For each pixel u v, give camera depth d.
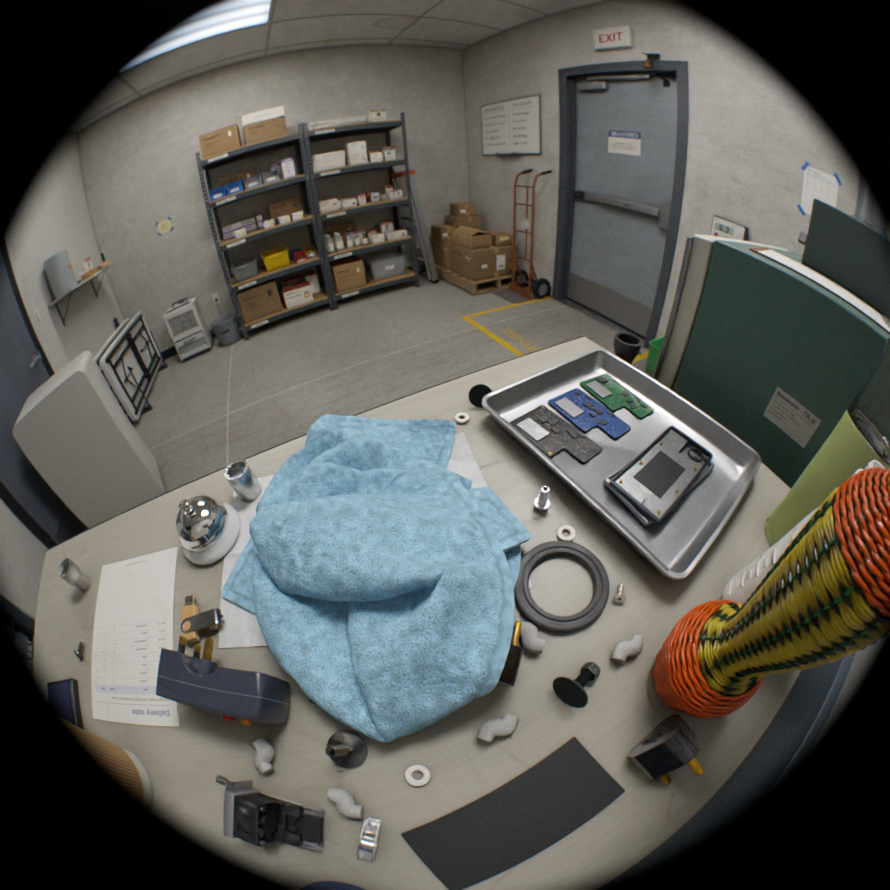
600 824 0.114
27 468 0.811
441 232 3.250
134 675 0.184
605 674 0.212
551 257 2.865
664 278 1.947
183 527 0.279
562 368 0.483
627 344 0.534
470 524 0.291
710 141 1.129
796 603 0.083
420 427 0.425
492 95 2.338
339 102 2.202
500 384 0.502
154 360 2.569
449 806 0.143
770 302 0.320
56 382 0.842
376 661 0.193
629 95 1.415
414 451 0.403
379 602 0.237
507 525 0.304
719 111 0.943
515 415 0.447
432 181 3.188
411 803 0.145
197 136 1.753
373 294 3.366
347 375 2.219
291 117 2.102
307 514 0.267
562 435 0.409
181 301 2.521
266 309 2.812
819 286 0.265
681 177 1.443
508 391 0.446
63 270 1.091
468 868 0.096
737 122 0.897
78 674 0.155
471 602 0.217
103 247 1.804
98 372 1.130
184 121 1.575
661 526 0.306
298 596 0.250
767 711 0.138
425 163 3.018
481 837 0.119
